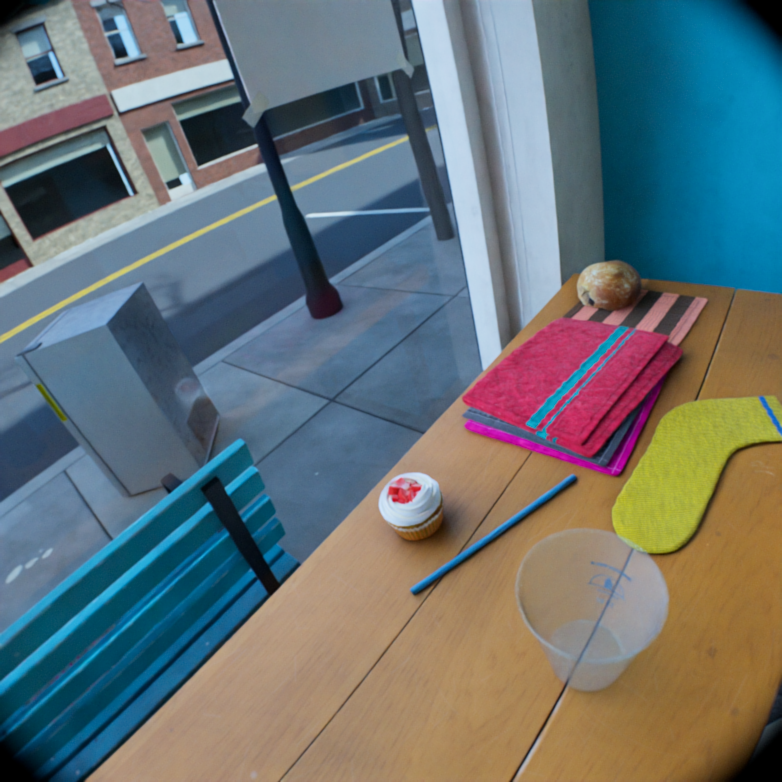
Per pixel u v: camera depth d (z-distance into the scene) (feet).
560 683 1.077
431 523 1.512
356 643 1.309
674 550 1.257
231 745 1.140
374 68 2.072
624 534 1.343
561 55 2.379
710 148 2.569
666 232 3.048
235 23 1.554
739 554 1.192
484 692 1.110
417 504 1.480
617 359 1.921
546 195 2.653
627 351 1.946
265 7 1.618
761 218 2.594
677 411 1.680
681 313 2.174
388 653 1.261
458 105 2.498
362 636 1.322
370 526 1.651
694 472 1.441
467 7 2.272
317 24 1.798
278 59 1.716
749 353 1.828
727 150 2.511
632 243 3.255
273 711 1.197
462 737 1.036
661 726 0.928
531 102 2.384
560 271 2.895
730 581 1.142
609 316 2.320
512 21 2.181
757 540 1.204
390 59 2.129
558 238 2.776
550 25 2.236
